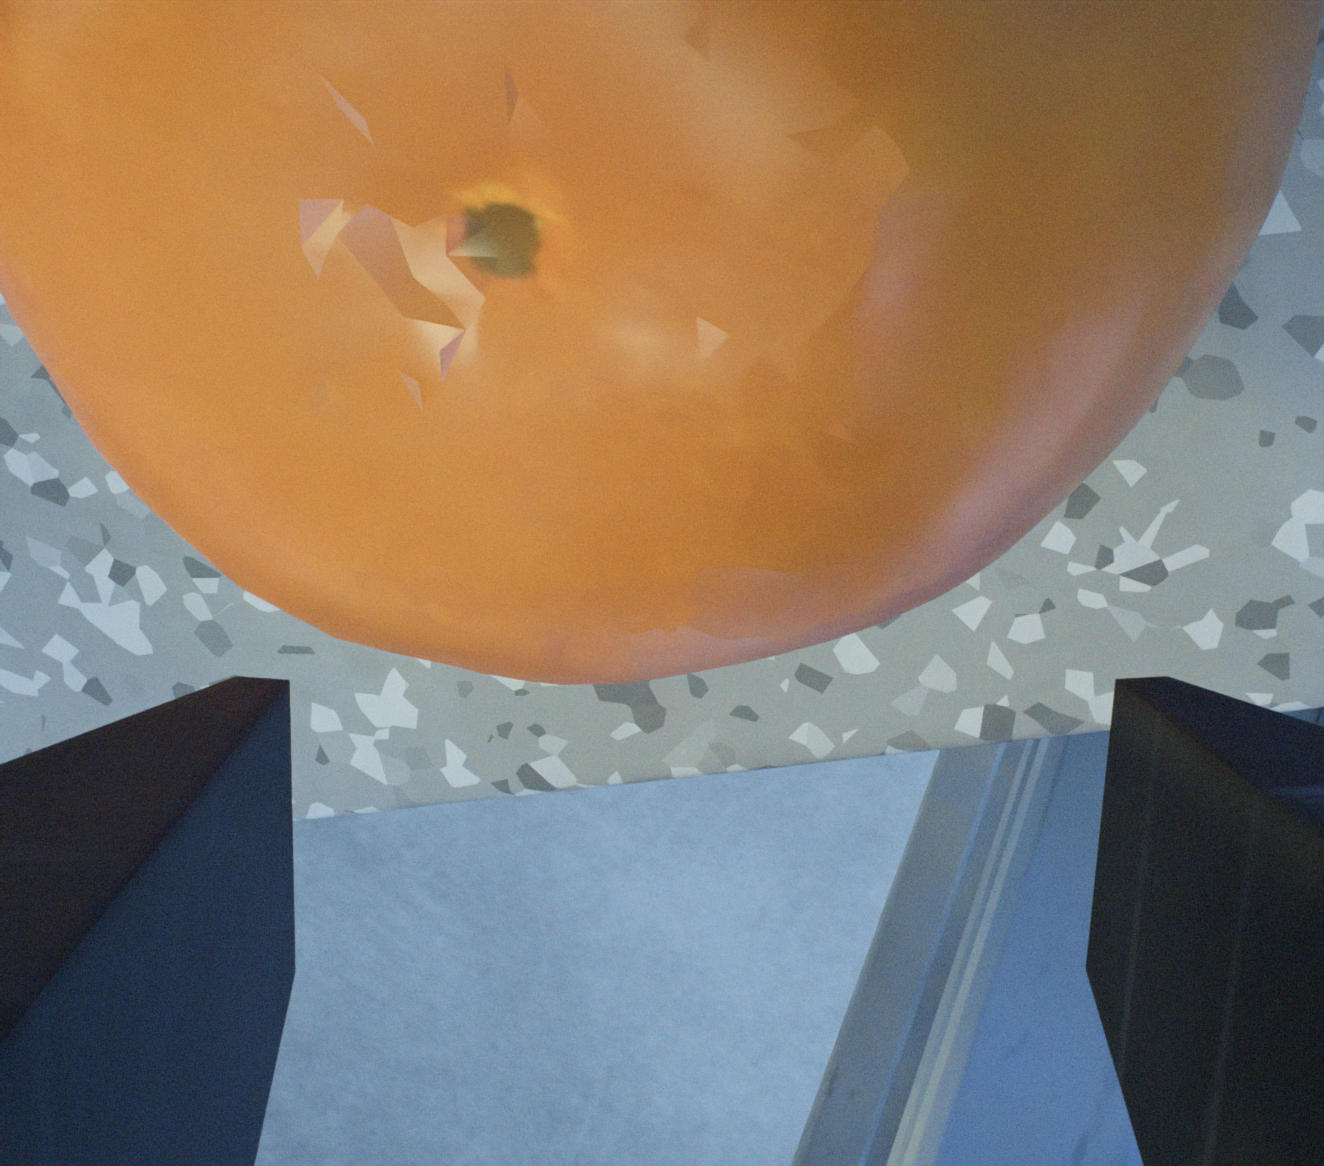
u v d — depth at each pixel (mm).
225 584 222
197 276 140
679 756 219
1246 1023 89
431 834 1512
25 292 147
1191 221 139
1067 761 318
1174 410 194
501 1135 1607
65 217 142
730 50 129
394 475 143
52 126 140
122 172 139
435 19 131
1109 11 131
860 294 134
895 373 136
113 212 141
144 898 80
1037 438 142
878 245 133
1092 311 138
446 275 138
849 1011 908
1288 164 184
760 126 130
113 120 138
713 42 129
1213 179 139
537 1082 1580
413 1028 1583
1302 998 84
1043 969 297
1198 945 93
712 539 142
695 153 131
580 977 1535
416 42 132
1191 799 93
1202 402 193
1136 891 99
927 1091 302
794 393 137
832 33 128
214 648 225
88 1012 75
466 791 226
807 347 135
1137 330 141
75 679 230
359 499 144
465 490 143
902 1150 313
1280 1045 86
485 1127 1607
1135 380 144
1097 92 132
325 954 1572
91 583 225
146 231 140
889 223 132
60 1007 72
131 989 79
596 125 132
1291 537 197
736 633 148
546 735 221
